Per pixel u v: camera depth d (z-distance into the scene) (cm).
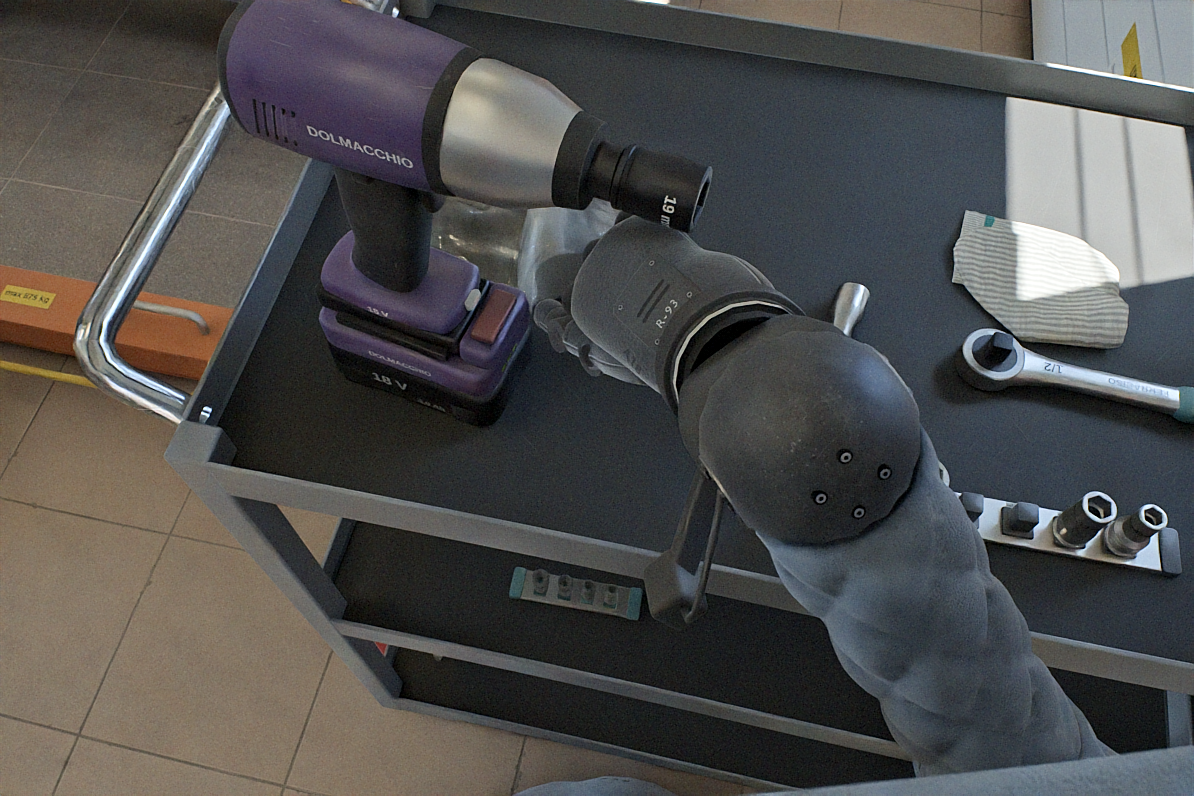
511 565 92.0
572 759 130.7
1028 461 61.6
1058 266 68.4
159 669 135.9
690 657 87.9
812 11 207.2
